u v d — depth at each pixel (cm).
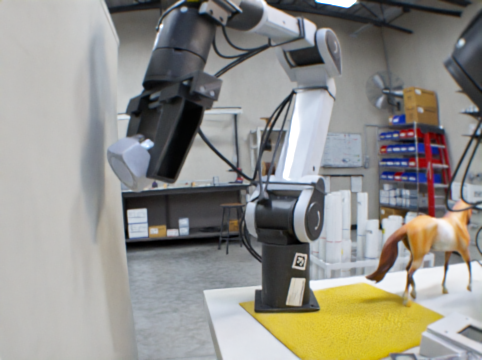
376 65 595.0
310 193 46.8
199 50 32.9
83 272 28.8
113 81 46.6
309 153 50.0
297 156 50.7
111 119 45.6
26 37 14.6
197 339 249.7
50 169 21.3
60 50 21.2
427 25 433.2
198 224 611.0
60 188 23.5
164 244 592.8
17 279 15.6
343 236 223.8
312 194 47.0
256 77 579.4
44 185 20.1
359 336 41.3
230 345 42.2
